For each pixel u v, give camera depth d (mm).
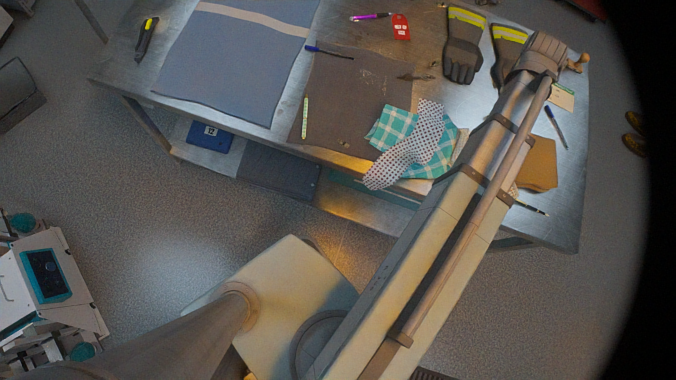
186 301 1624
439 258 428
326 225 1714
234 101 914
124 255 1680
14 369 1183
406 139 875
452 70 927
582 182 856
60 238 1653
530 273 1642
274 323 558
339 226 1713
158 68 947
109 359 122
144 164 1802
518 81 519
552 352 1535
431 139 865
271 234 1704
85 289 1603
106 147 1828
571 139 889
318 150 881
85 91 1919
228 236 1703
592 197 1742
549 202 843
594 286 1614
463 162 498
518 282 1631
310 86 927
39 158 1815
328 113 907
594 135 1842
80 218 1729
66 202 1751
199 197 1754
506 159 437
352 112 908
